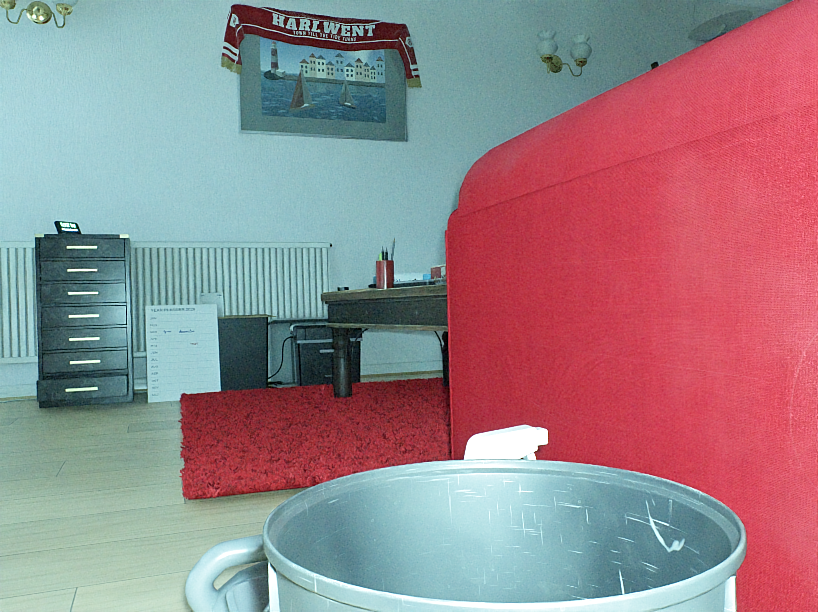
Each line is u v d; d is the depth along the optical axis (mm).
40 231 3272
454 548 481
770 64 584
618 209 776
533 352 958
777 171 579
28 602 936
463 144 4016
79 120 3335
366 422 2125
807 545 561
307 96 3695
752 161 602
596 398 824
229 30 3548
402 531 471
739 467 624
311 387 3090
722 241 636
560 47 4244
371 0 3840
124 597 943
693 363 674
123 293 3025
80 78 3339
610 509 449
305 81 3692
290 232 3671
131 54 3418
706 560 375
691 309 675
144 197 3429
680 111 681
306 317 3603
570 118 898
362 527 454
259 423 2183
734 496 631
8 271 3151
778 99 573
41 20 3272
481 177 1100
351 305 2633
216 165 3548
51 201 3290
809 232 552
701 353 664
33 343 3176
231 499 1418
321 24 3694
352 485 455
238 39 3505
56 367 2933
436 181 3956
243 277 3503
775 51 583
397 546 468
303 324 3592
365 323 2521
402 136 3875
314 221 3715
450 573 479
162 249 3369
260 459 1646
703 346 661
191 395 2954
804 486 562
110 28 3387
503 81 4109
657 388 723
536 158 939
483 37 4069
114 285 3013
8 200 3229
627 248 763
